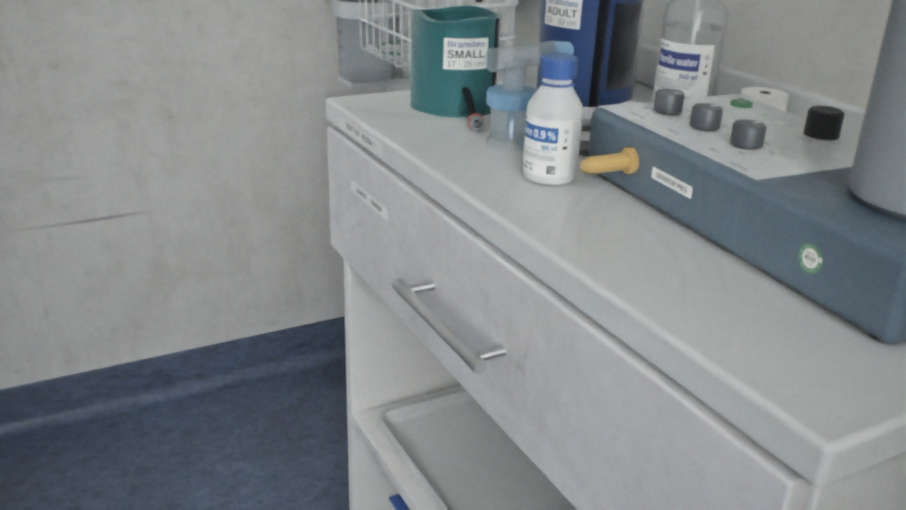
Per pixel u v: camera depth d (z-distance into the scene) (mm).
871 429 433
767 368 482
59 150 1598
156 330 1833
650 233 654
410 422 1135
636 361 543
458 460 1066
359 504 1224
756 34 937
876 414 444
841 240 517
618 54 974
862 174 545
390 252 878
